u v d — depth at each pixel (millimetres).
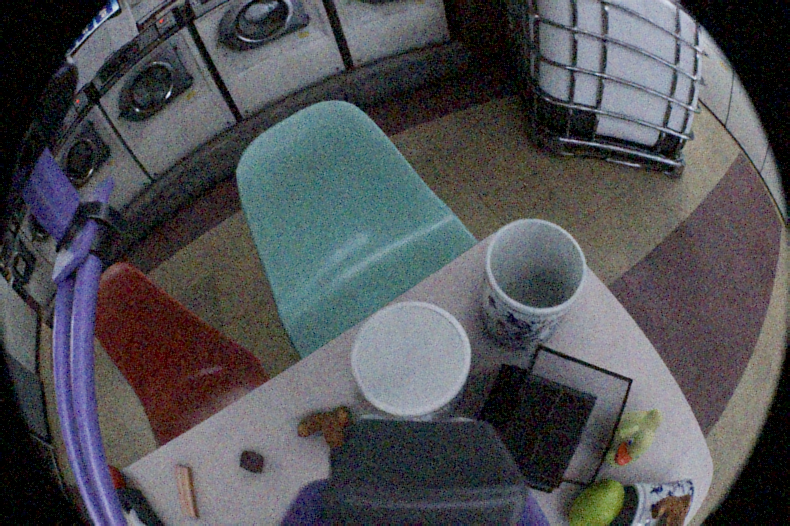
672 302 1013
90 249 112
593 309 378
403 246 815
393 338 287
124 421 1187
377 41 1631
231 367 729
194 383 743
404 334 287
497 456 52
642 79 894
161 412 708
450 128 1665
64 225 99
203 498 335
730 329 840
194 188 1762
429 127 1694
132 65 952
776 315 657
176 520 311
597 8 677
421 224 804
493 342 387
